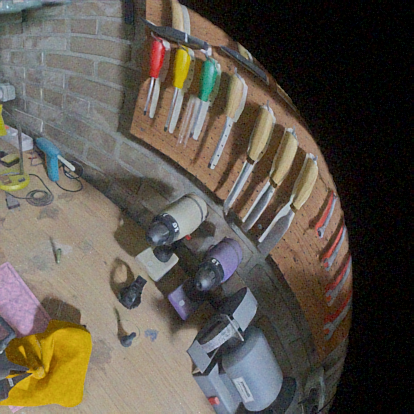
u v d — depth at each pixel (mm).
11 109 831
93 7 199
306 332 211
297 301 233
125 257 574
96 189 704
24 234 614
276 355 318
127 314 501
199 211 330
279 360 308
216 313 404
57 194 690
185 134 311
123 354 459
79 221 633
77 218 639
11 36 475
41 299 525
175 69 197
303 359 218
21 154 649
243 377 278
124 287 519
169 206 337
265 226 250
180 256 554
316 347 156
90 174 705
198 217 330
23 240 604
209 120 241
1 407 419
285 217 185
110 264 564
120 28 226
